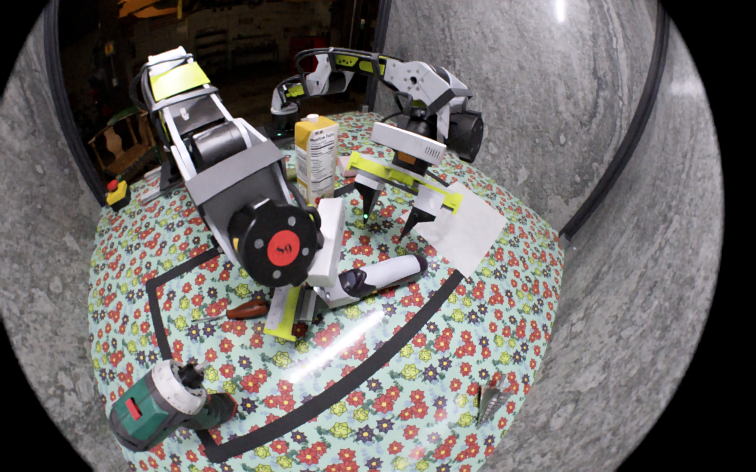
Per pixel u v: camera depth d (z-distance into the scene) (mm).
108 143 879
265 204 123
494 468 84
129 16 602
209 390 179
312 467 126
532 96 440
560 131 411
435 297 346
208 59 5416
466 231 474
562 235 474
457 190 595
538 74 388
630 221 170
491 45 456
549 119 427
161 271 294
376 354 268
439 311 326
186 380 89
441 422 184
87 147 1940
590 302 205
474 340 284
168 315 241
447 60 606
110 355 131
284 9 5773
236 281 322
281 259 138
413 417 194
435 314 322
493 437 144
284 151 639
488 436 148
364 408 205
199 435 117
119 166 921
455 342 284
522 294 351
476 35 473
